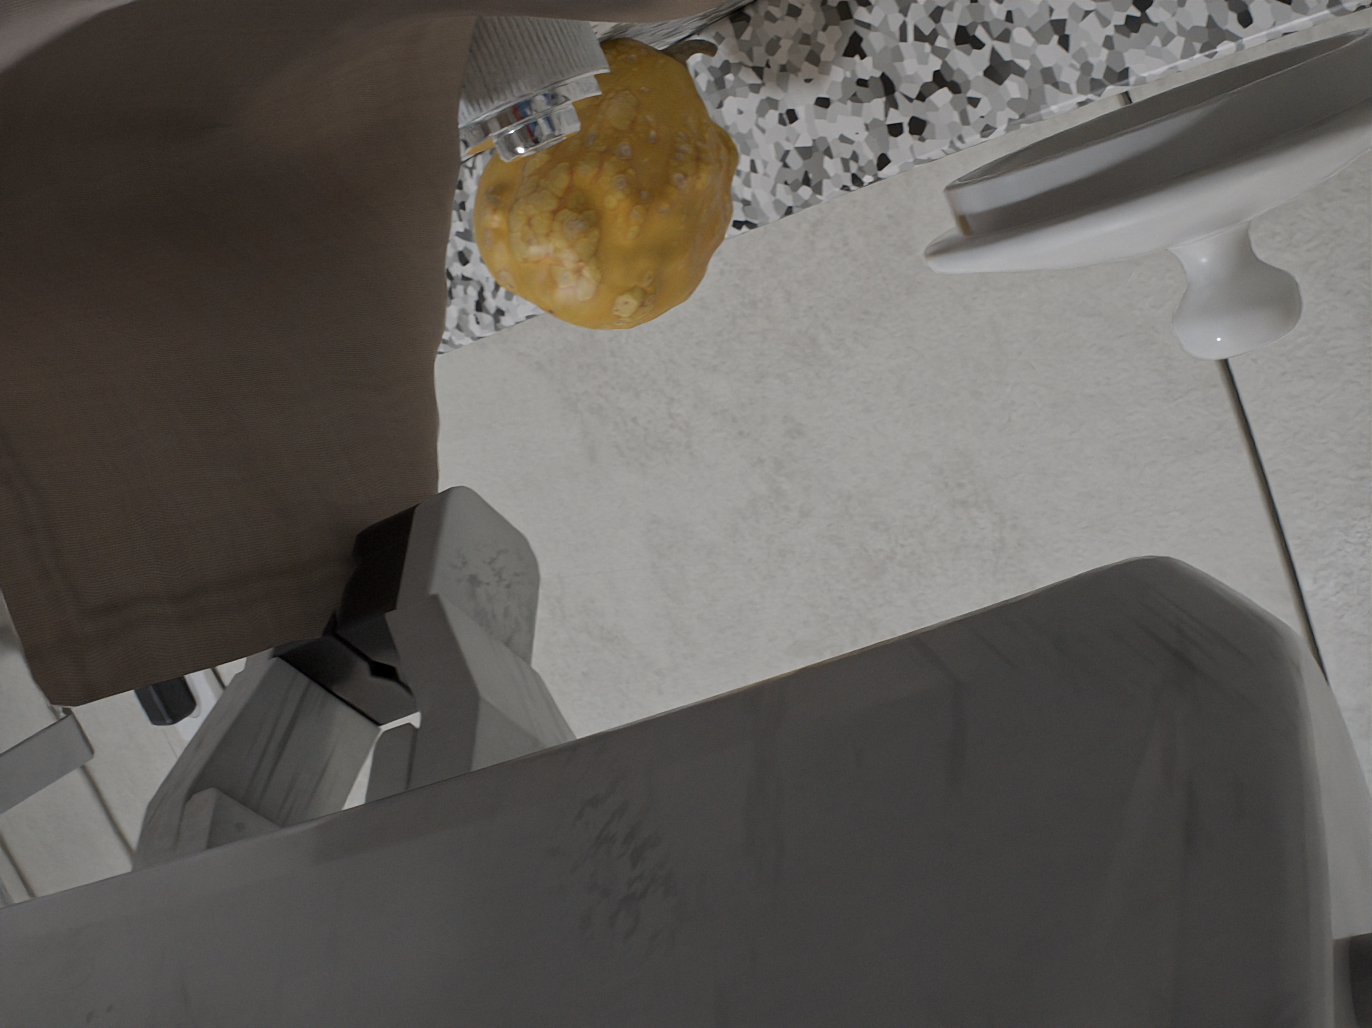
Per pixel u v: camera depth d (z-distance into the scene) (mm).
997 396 426
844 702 105
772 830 102
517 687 154
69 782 1213
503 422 583
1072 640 96
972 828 93
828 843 99
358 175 214
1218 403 379
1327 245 340
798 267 454
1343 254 338
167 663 145
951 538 460
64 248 180
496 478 602
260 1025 119
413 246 212
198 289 180
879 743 101
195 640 149
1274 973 73
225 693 168
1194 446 390
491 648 157
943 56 372
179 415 161
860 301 444
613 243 346
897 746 100
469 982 109
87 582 141
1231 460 384
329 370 182
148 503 151
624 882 106
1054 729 93
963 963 88
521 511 600
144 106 183
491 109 233
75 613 138
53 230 182
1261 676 86
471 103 234
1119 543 419
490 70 232
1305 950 74
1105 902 84
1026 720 95
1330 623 383
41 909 150
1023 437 426
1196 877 79
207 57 175
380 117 219
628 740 115
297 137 211
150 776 1051
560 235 342
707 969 98
